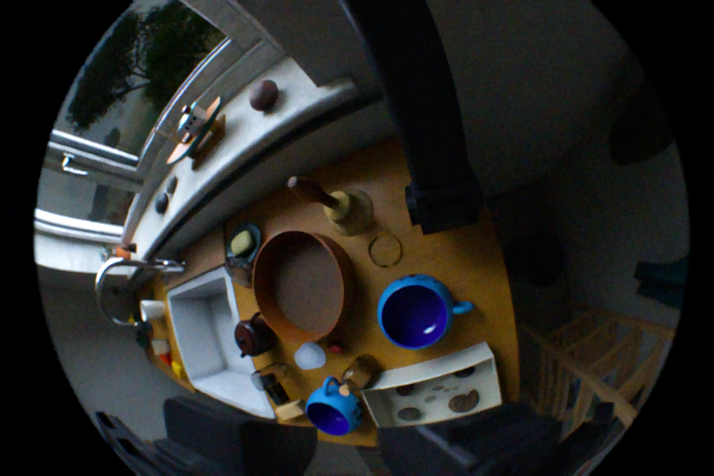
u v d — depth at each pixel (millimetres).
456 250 302
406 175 340
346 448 1162
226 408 1437
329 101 236
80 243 325
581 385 269
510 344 252
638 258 256
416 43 89
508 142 497
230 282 459
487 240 287
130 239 629
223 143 301
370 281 342
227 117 315
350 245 360
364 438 306
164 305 650
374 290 338
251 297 428
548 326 853
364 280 346
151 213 453
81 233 323
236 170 358
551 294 877
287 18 122
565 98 267
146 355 911
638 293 222
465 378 266
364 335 335
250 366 419
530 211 980
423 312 303
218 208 410
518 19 113
